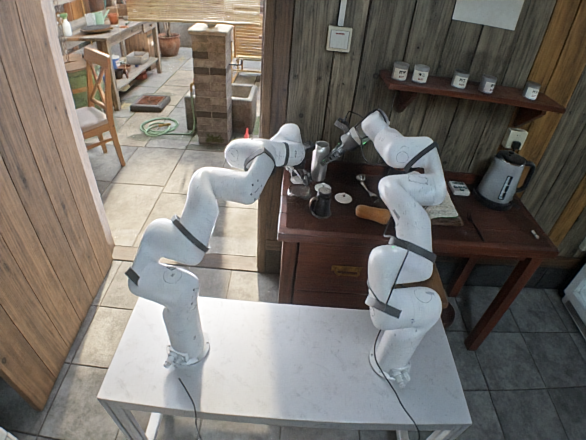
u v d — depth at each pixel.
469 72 1.336
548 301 2.045
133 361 0.950
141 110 3.752
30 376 1.269
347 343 1.053
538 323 1.908
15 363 1.183
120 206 2.464
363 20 1.237
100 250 1.878
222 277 2.031
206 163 3.001
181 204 2.534
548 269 2.024
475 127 1.481
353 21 1.240
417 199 0.883
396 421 0.875
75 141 1.561
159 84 4.488
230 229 2.363
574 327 1.892
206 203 0.850
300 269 1.397
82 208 1.666
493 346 1.778
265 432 1.390
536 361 1.711
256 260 2.152
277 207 1.756
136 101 3.817
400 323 0.798
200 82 2.915
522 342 1.803
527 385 1.603
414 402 0.918
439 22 1.226
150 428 1.237
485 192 1.456
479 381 1.618
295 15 1.235
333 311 1.144
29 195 1.258
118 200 2.516
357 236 1.250
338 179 1.536
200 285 1.972
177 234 0.827
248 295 1.946
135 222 2.344
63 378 1.476
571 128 1.454
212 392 0.904
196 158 3.055
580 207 1.726
